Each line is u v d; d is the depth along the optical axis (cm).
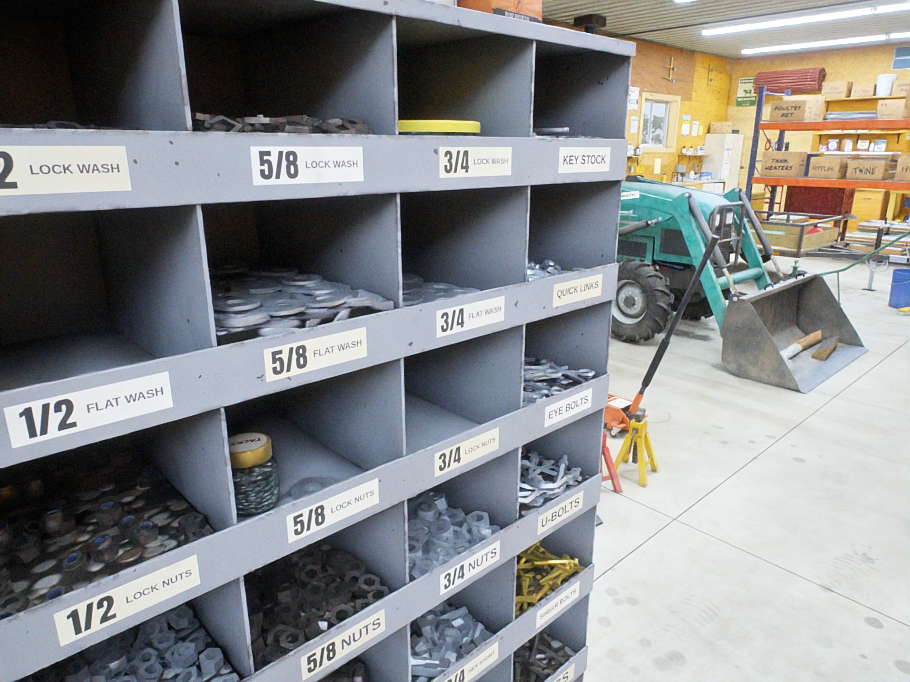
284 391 82.4
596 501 93.3
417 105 79.3
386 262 60.0
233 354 48.9
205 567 51.2
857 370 452.9
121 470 66.0
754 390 415.0
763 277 519.8
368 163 53.5
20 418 39.9
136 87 49.2
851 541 256.0
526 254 70.9
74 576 49.7
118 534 55.1
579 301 79.2
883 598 223.6
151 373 44.9
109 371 43.0
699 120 1304.1
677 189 516.2
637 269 491.9
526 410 76.5
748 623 211.6
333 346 55.1
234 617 57.5
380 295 61.8
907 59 1125.8
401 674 73.9
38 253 63.8
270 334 51.6
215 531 56.6
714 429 357.4
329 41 59.8
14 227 62.0
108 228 63.1
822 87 1223.8
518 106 67.4
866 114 914.9
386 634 68.0
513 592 84.2
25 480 58.8
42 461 65.8
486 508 84.9
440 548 77.0
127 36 48.4
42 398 40.6
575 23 920.8
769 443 340.6
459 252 78.9
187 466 59.1
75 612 44.9
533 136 68.3
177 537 54.7
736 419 370.6
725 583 231.1
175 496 61.1
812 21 942.4
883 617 214.6
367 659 79.8
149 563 47.9
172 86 43.8
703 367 458.2
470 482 86.4
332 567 75.0
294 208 71.0
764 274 518.7
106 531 55.5
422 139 56.9
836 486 297.5
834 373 444.7
